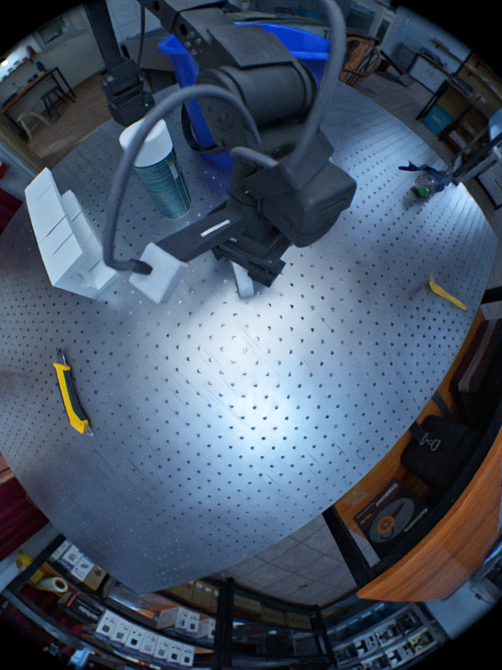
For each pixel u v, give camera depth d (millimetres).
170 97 53
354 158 370
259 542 342
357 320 357
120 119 337
